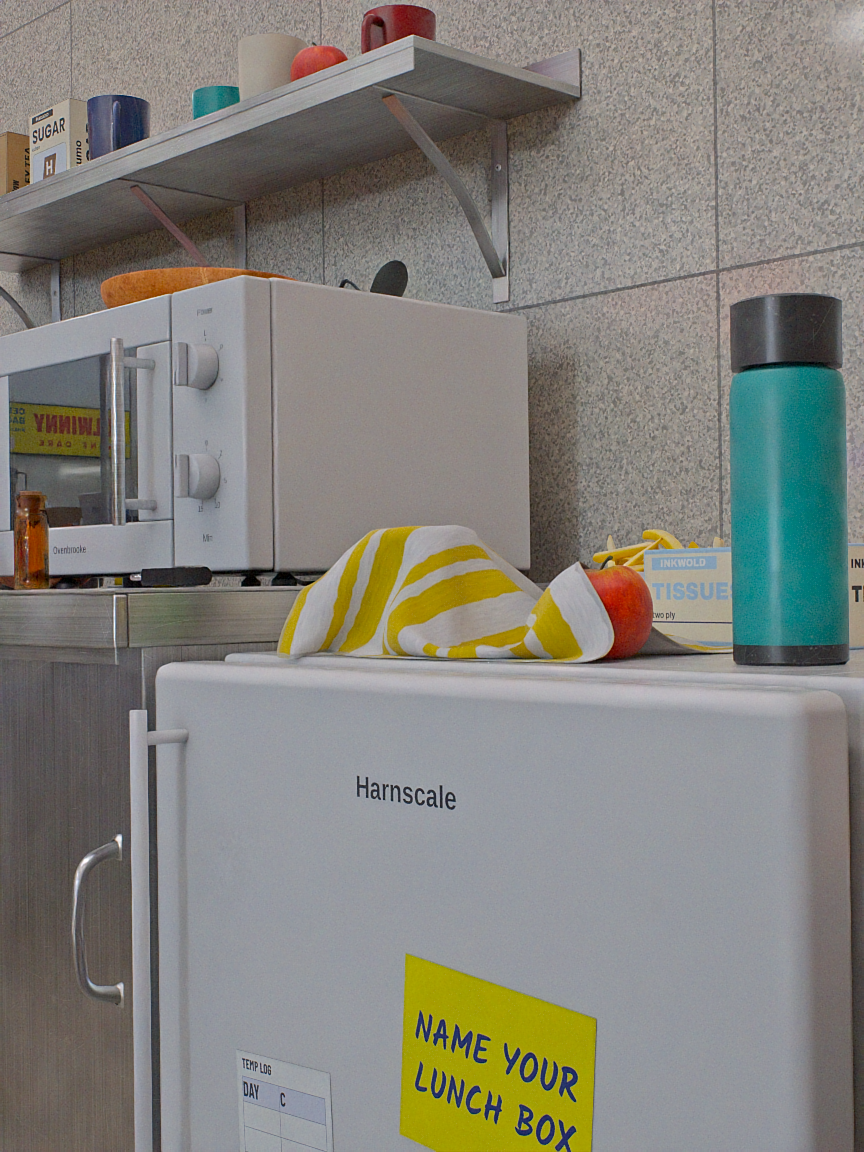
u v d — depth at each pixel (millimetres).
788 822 742
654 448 1579
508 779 874
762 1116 752
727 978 766
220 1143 1075
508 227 1723
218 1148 1077
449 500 1506
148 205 1988
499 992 879
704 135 1532
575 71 1646
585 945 833
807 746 743
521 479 1575
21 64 2510
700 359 1537
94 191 2006
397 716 941
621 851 815
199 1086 1093
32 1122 1381
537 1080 858
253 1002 1047
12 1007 1406
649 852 801
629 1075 811
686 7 1547
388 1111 949
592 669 915
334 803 984
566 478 1665
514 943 871
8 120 2542
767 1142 750
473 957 895
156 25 2228
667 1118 794
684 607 1214
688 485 1548
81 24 2376
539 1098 857
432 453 1491
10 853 1407
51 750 1353
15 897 1401
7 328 2548
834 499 908
